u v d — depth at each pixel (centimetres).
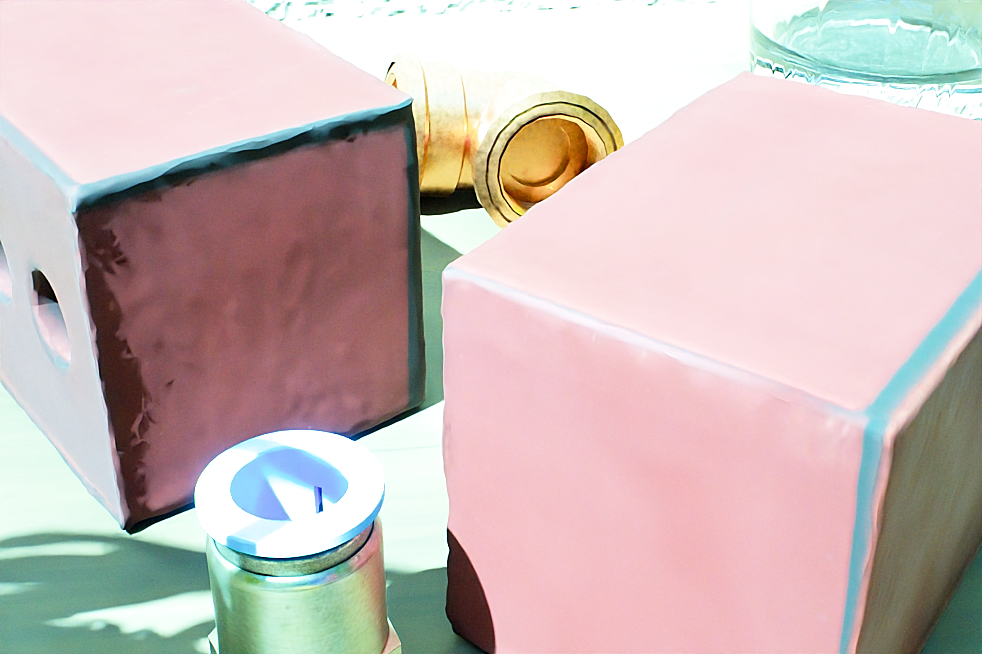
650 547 14.5
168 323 17.9
